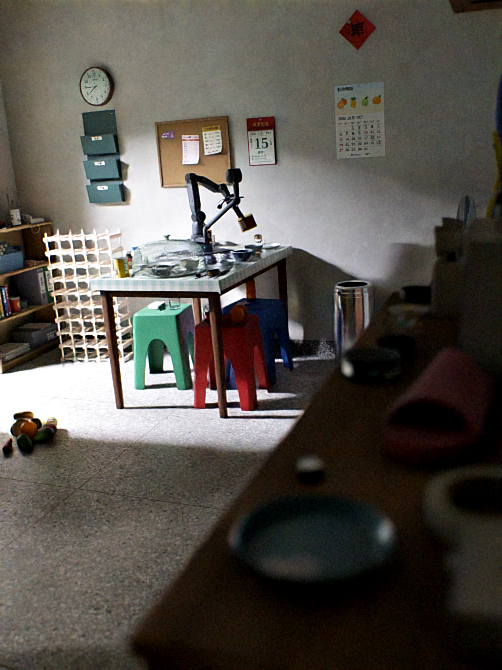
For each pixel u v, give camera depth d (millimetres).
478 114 3743
